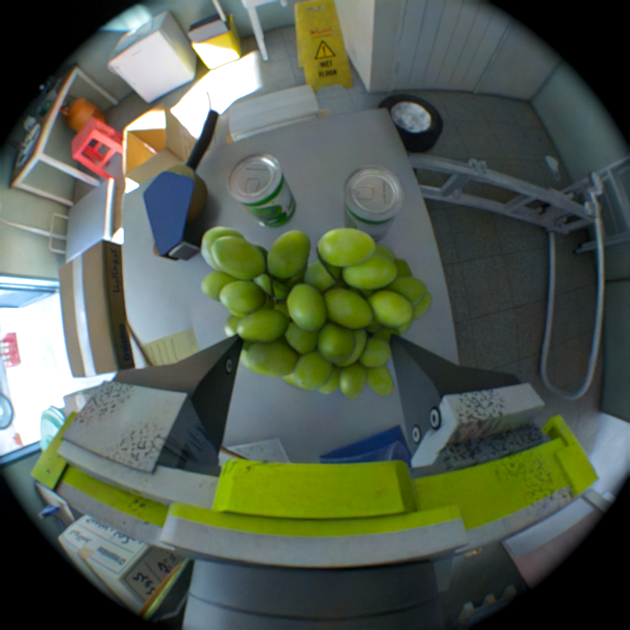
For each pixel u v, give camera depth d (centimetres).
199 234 41.2
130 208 43.5
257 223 40.0
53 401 153.9
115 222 140.8
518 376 111.4
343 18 92.9
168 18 79.7
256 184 28.9
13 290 101.3
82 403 41.0
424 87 113.5
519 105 107.6
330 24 78.1
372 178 27.4
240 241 10.2
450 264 116.8
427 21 61.3
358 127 38.1
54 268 133.3
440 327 36.7
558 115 86.6
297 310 10.6
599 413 99.9
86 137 96.6
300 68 126.1
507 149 110.9
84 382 145.3
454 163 77.9
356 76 121.8
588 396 102.6
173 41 94.3
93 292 45.9
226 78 132.4
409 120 70.7
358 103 121.8
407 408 9.7
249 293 11.2
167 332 41.9
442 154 116.5
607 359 97.3
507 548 96.3
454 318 116.6
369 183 27.5
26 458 72.6
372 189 27.4
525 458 5.2
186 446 6.3
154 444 5.0
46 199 119.2
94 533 29.6
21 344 163.9
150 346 42.3
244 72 130.8
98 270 45.7
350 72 122.2
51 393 154.0
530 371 110.4
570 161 96.9
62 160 128.8
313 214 39.0
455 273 116.5
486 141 112.7
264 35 130.0
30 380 161.4
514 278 112.2
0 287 88.3
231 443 40.5
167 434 5.4
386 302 10.6
